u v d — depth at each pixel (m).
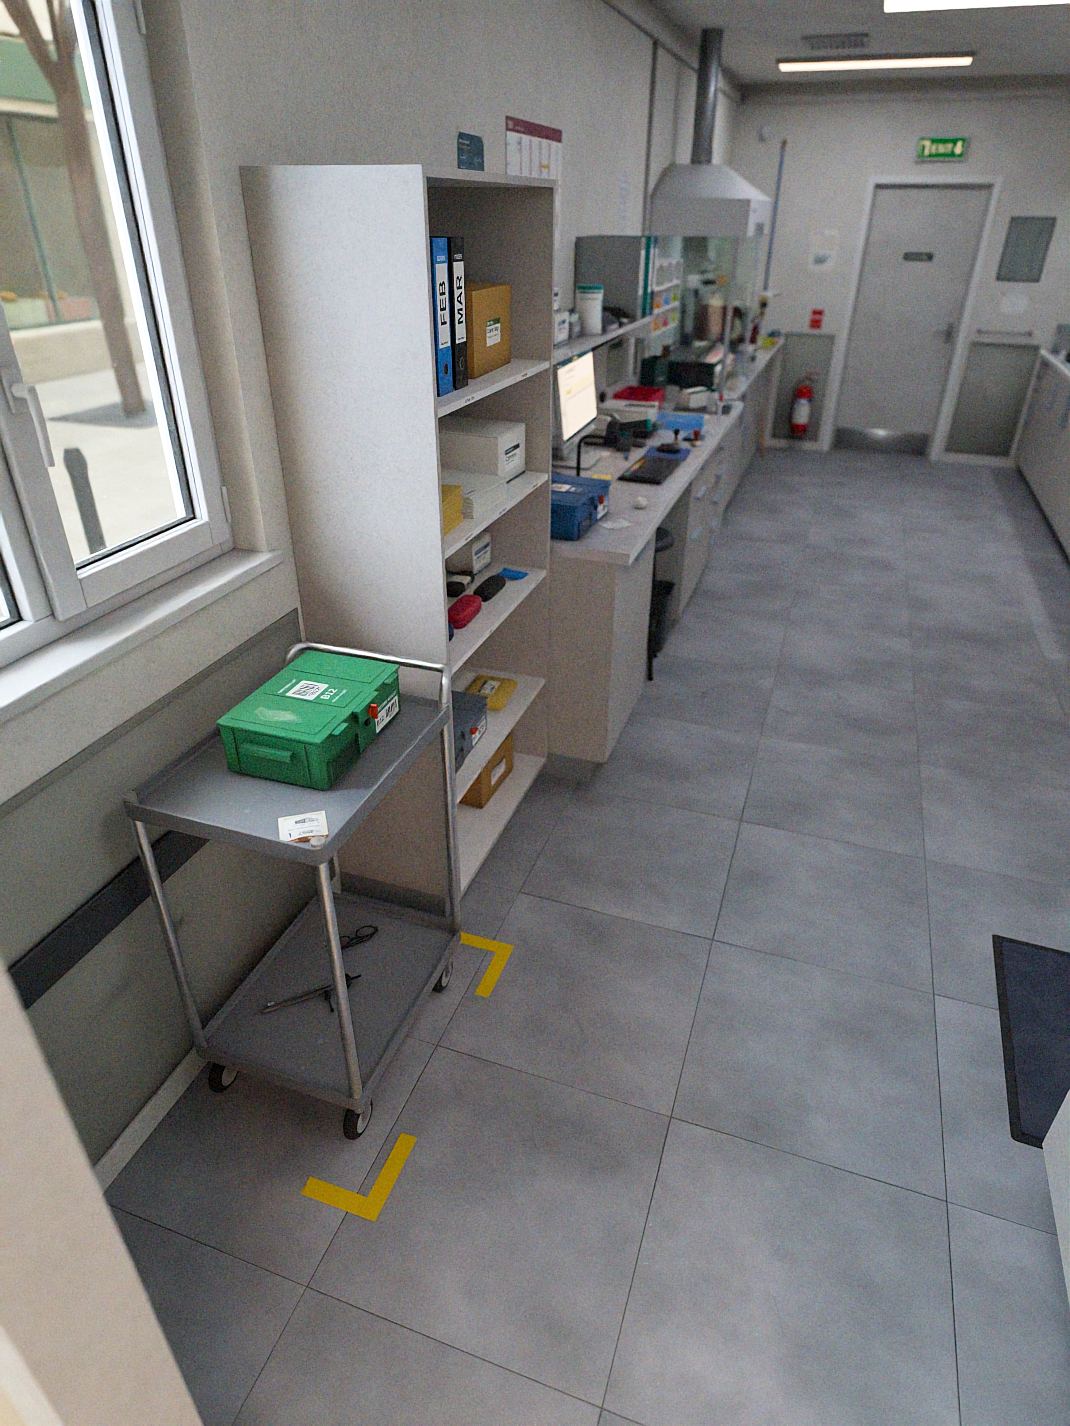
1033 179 6.310
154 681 1.732
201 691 1.871
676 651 4.140
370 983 2.151
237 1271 1.705
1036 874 2.760
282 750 1.654
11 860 1.475
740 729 3.519
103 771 1.640
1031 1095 2.056
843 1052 2.165
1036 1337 1.616
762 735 3.481
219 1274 1.700
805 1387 1.544
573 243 3.655
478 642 2.309
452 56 2.420
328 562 2.089
